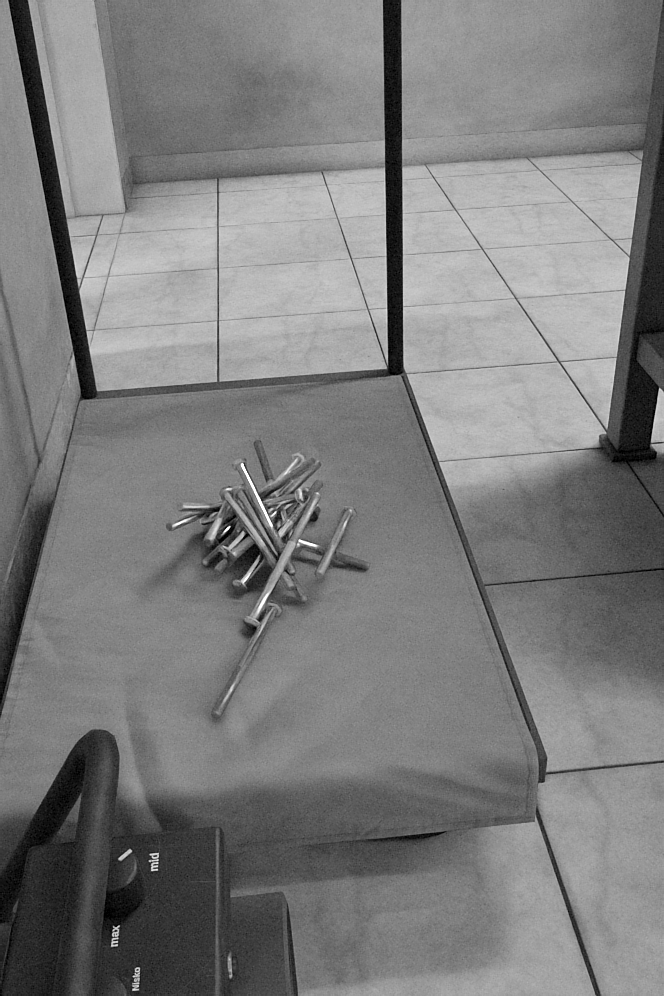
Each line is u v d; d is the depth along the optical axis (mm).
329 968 812
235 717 832
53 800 587
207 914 509
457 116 2806
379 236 2349
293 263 2219
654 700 1049
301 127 2784
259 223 2473
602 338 1816
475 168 2810
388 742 800
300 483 1024
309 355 1808
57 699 859
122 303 2061
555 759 987
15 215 1360
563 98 2806
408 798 783
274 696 850
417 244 2291
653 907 846
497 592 1212
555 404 1610
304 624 928
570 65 2760
